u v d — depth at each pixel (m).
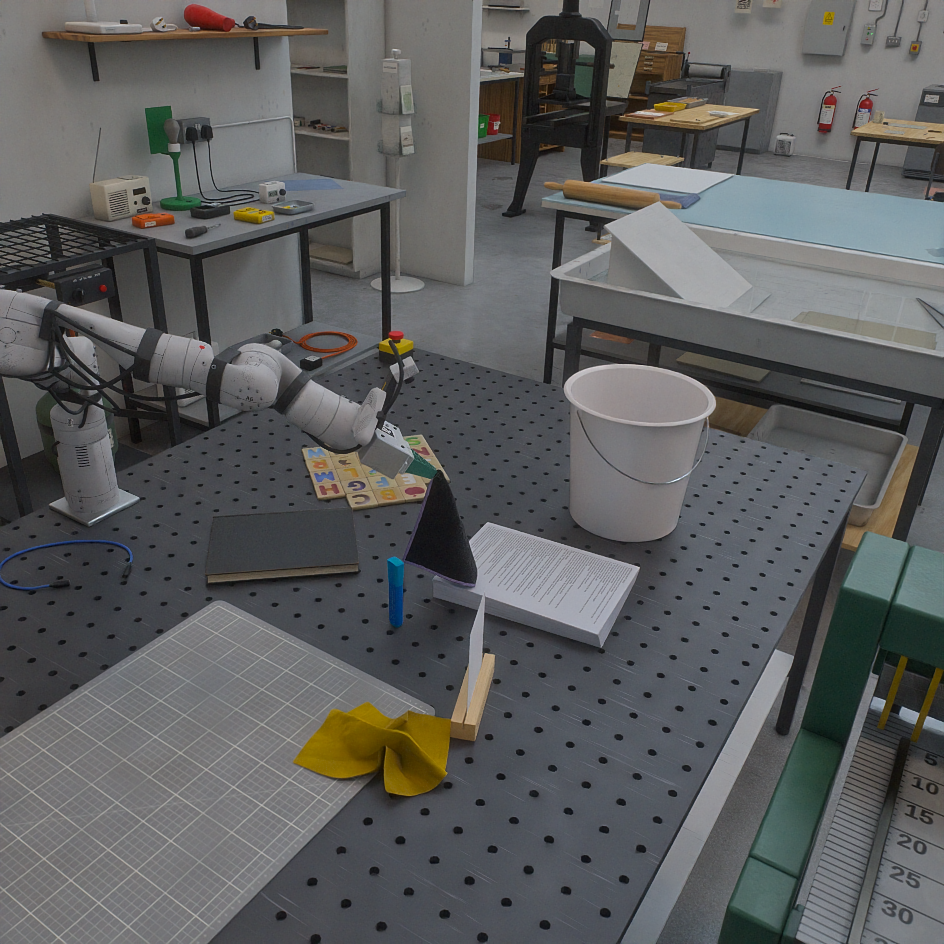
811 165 10.237
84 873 1.029
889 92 10.154
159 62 3.339
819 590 2.113
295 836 1.084
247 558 1.560
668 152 9.111
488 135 9.337
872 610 1.084
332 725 1.235
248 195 3.634
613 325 2.876
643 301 2.749
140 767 1.169
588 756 1.217
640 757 1.219
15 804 1.110
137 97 3.301
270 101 3.860
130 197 3.223
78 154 3.163
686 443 1.601
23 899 0.998
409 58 5.251
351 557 1.574
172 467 1.882
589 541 1.690
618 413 1.811
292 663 1.356
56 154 3.093
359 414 1.297
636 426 1.555
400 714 1.270
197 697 1.285
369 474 1.870
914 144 7.153
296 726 1.243
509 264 6.155
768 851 1.025
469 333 4.914
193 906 0.998
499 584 1.505
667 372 1.756
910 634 1.070
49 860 1.042
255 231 3.148
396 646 1.403
